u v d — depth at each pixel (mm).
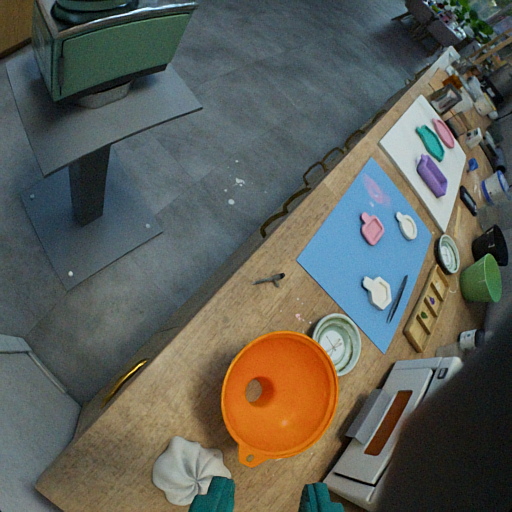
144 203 1337
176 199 1424
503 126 1538
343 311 519
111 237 1235
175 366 381
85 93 480
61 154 495
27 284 1035
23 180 1113
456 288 707
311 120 1986
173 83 645
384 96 2602
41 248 1097
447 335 643
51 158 484
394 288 588
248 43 1976
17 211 1075
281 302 472
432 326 606
